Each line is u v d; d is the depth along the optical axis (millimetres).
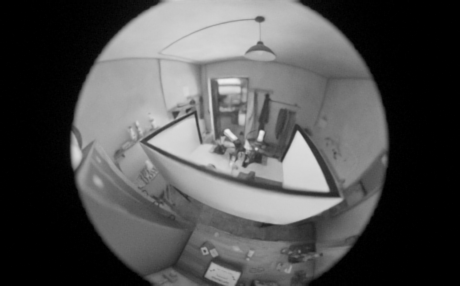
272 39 524
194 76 1710
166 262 187
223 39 643
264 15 200
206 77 1900
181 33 388
